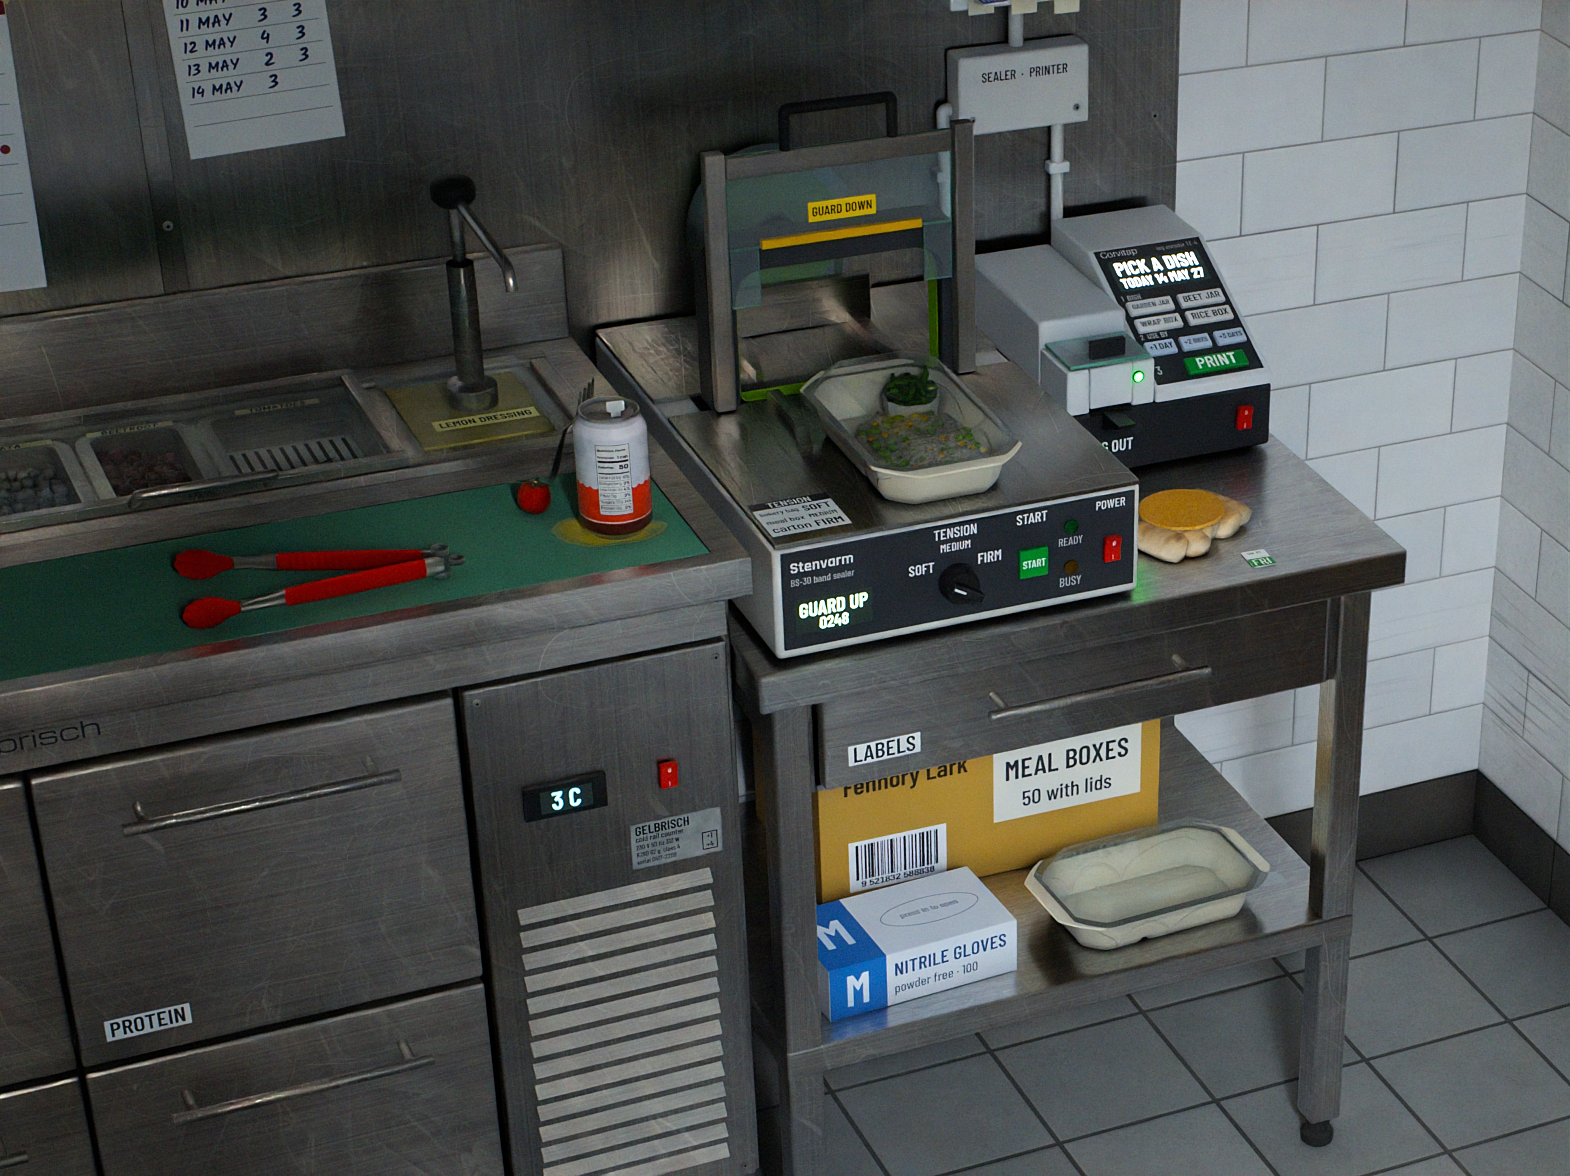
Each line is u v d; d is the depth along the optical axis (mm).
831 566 3140
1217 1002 4109
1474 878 4379
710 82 3421
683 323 3514
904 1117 3878
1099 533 3267
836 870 3632
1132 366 3498
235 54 3176
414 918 3136
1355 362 3994
